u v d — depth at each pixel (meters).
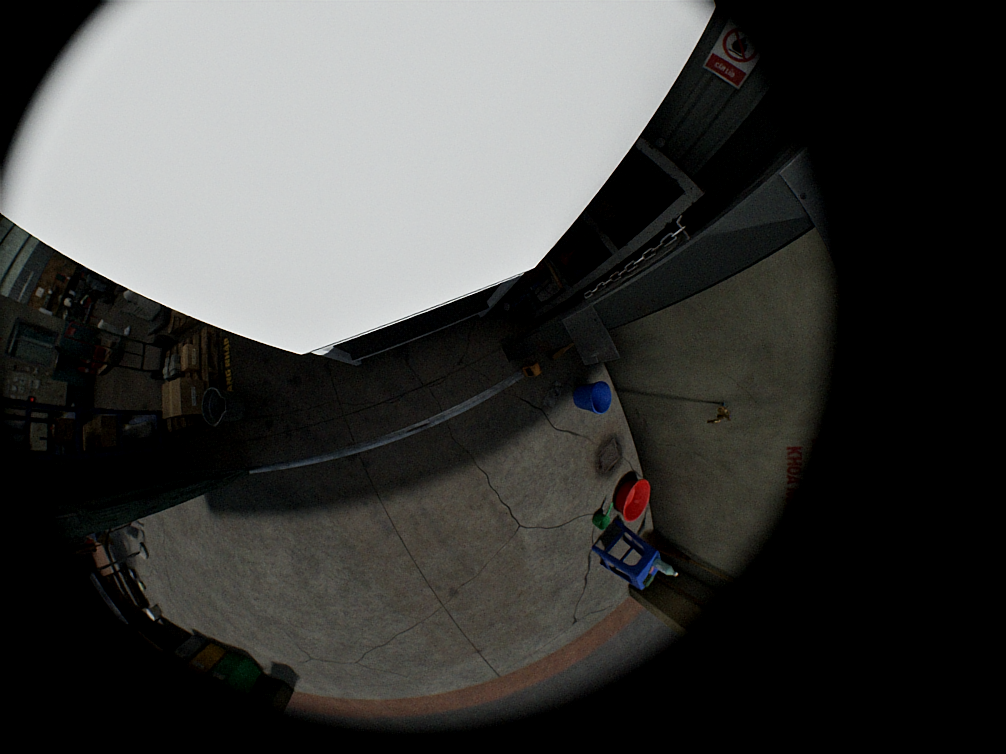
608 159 0.241
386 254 0.332
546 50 0.079
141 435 0.668
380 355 1.312
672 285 0.233
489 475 0.954
